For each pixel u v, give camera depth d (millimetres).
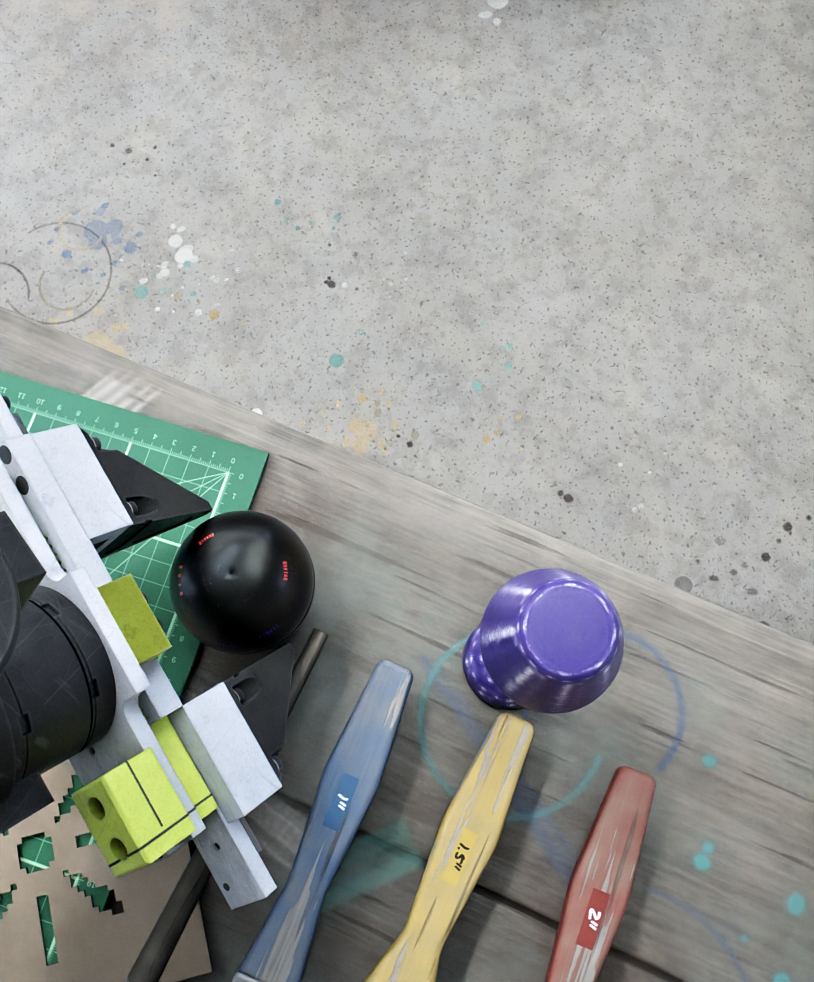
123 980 402
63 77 1507
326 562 447
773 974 403
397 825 419
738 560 1309
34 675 281
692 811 419
